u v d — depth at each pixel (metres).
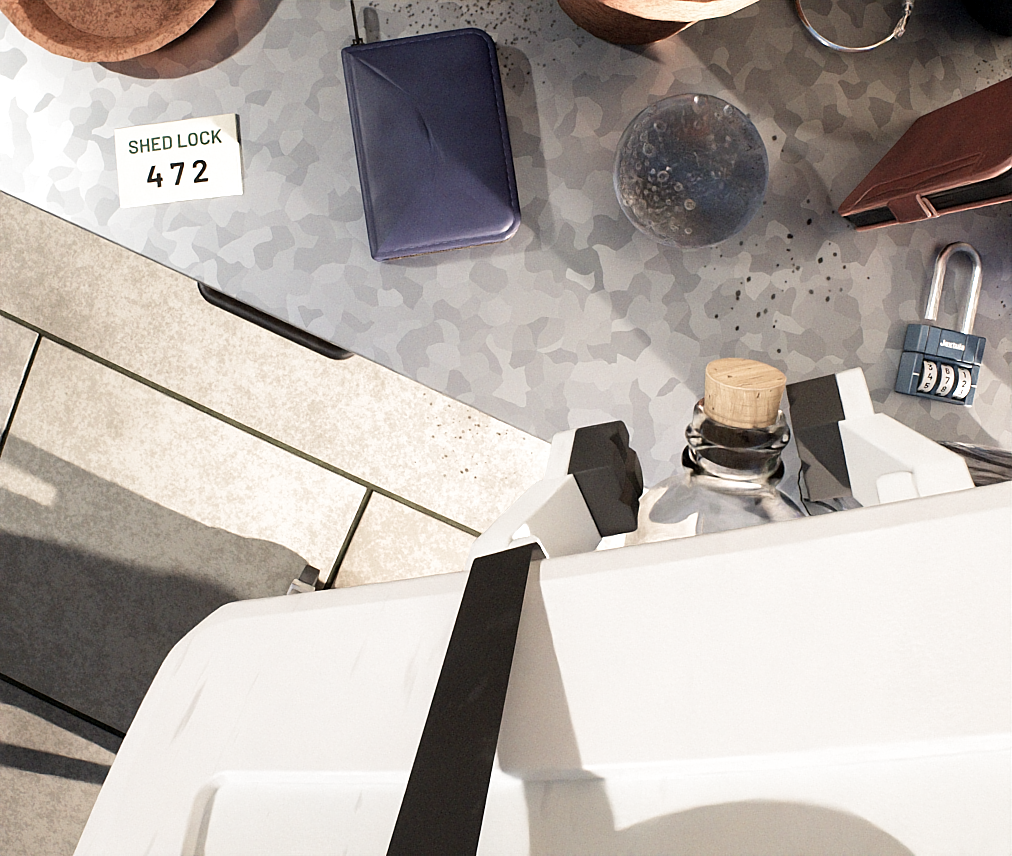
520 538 0.143
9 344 1.243
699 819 0.084
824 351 0.436
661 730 0.092
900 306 0.433
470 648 0.109
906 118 0.419
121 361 1.248
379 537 1.290
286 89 0.415
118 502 1.278
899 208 0.355
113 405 1.257
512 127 0.419
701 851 0.081
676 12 0.307
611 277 0.430
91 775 1.344
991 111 0.327
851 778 0.080
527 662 0.109
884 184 0.386
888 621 0.090
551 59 0.414
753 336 0.435
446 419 1.265
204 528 1.285
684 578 0.109
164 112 0.415
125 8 0.402
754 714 0.089
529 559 0.125
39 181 0.419
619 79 0.416
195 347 1.246
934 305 0.423
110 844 0.111
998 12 0.390
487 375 0.436
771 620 0.098
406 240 0.404
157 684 0.139
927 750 0.078
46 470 1.270
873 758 0.080
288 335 0.515
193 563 1.293
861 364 0.437
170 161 0.417
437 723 0.097
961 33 0.413
